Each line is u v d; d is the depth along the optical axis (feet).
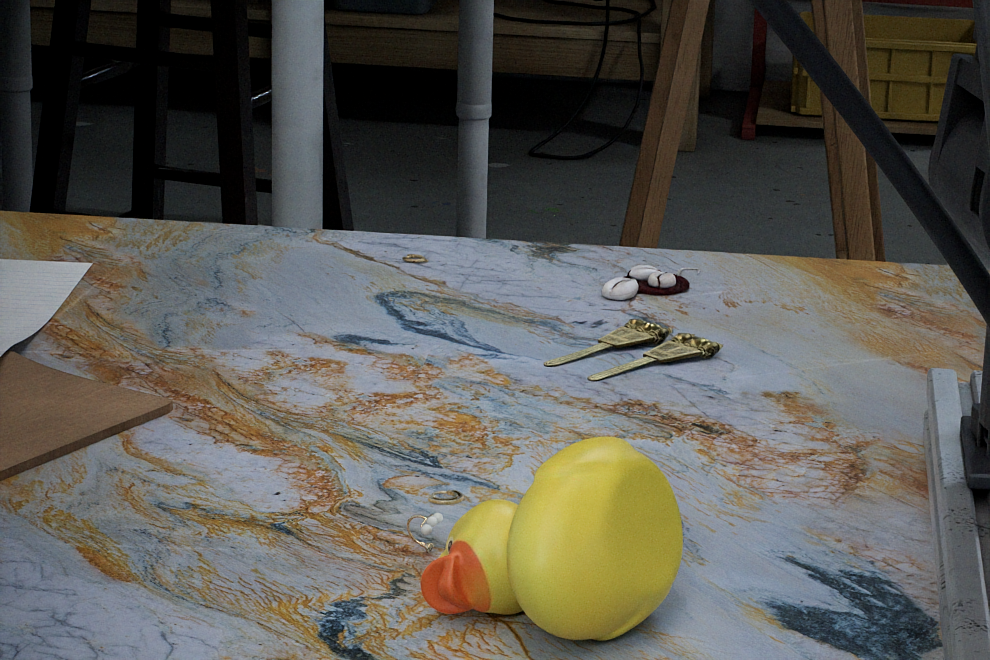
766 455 3.813
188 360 4.092
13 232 4.708
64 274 4.478
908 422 3.975
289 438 3.788
